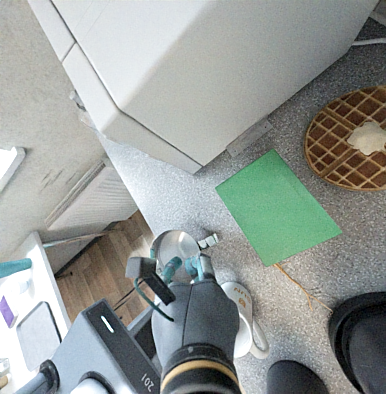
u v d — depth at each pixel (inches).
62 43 7.18
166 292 6.12
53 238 48.07
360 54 11.46
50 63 17.75
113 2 5.95
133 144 7.59
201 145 11.21
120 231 63.74
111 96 5.91
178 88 6.28
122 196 42.73
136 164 18.62
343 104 11.24
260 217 10.58
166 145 9.07
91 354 16.56
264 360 12.92
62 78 19.36
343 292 11.27
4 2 13.34
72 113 23.12
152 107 6.37
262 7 5.39
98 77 6.30
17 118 20.05
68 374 17.73
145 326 31.70
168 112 7.04
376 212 10.80
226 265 14.34
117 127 6.33
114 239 66.49
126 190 41.24
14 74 16.91
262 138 13.66
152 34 5.21
